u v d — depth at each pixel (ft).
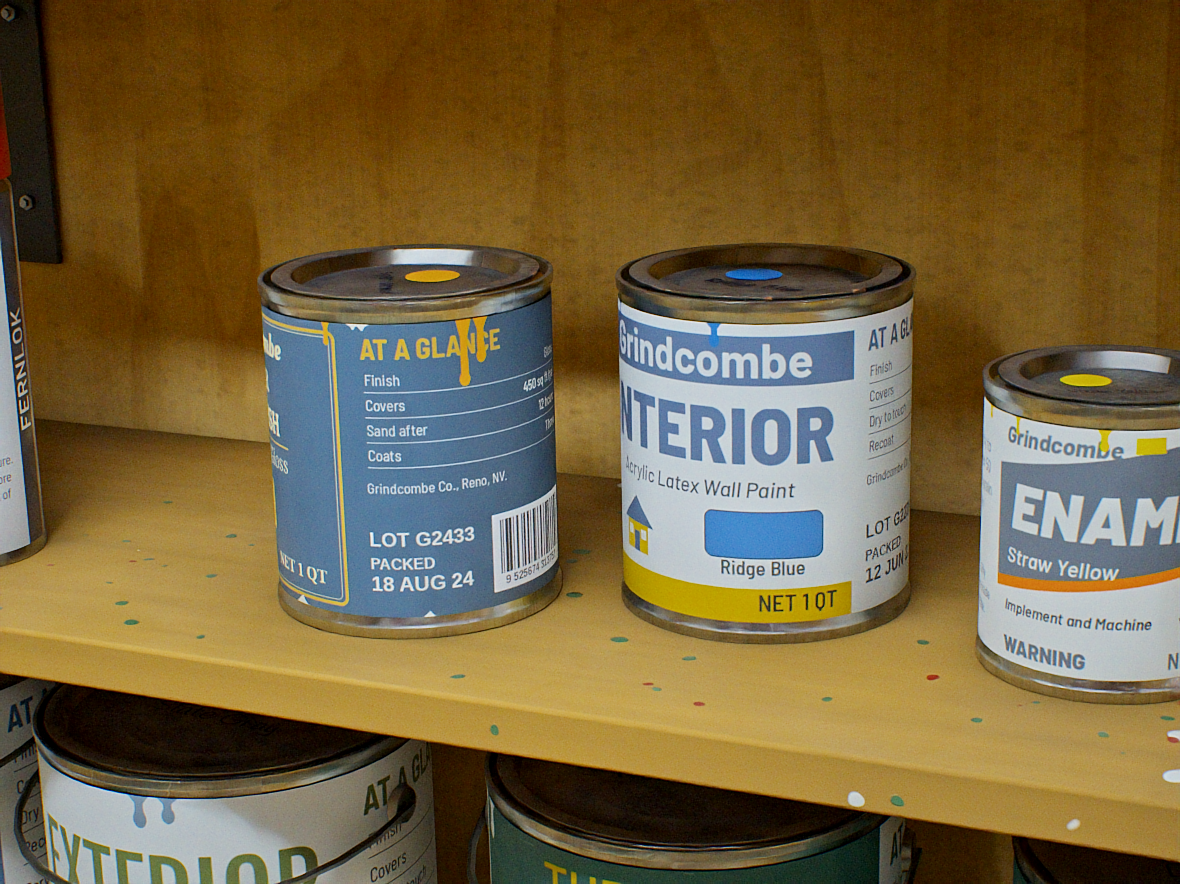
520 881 2.677
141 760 2.861
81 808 2.832
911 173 2.860
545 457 2.593
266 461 3.269
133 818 2.788
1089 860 2.528
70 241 3.436
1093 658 2.294
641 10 2.952
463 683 2.400
